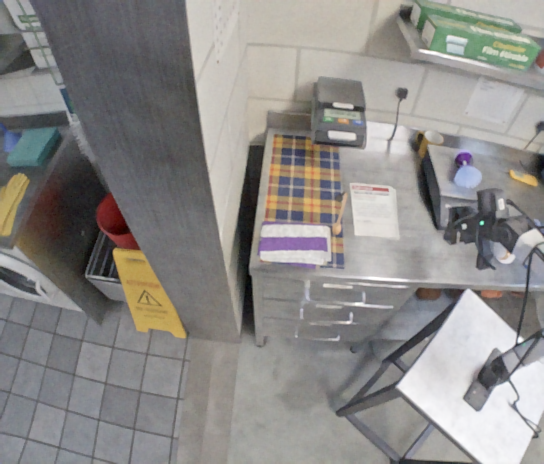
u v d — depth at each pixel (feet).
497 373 2.411
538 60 2.511
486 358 2.834
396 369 5.571
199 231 2.948
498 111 3.704
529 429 2.436
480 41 2.328
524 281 3.238
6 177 3.874
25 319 5.735
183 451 4.749
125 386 5.264
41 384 5.096
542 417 4.924
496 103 3.613
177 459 4.667
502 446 2.372
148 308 5.275
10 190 3.683
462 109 3.803
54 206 4.222
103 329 5.788
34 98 4.035
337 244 3.441
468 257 3.396
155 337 5.784
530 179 4.035
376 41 3.257
